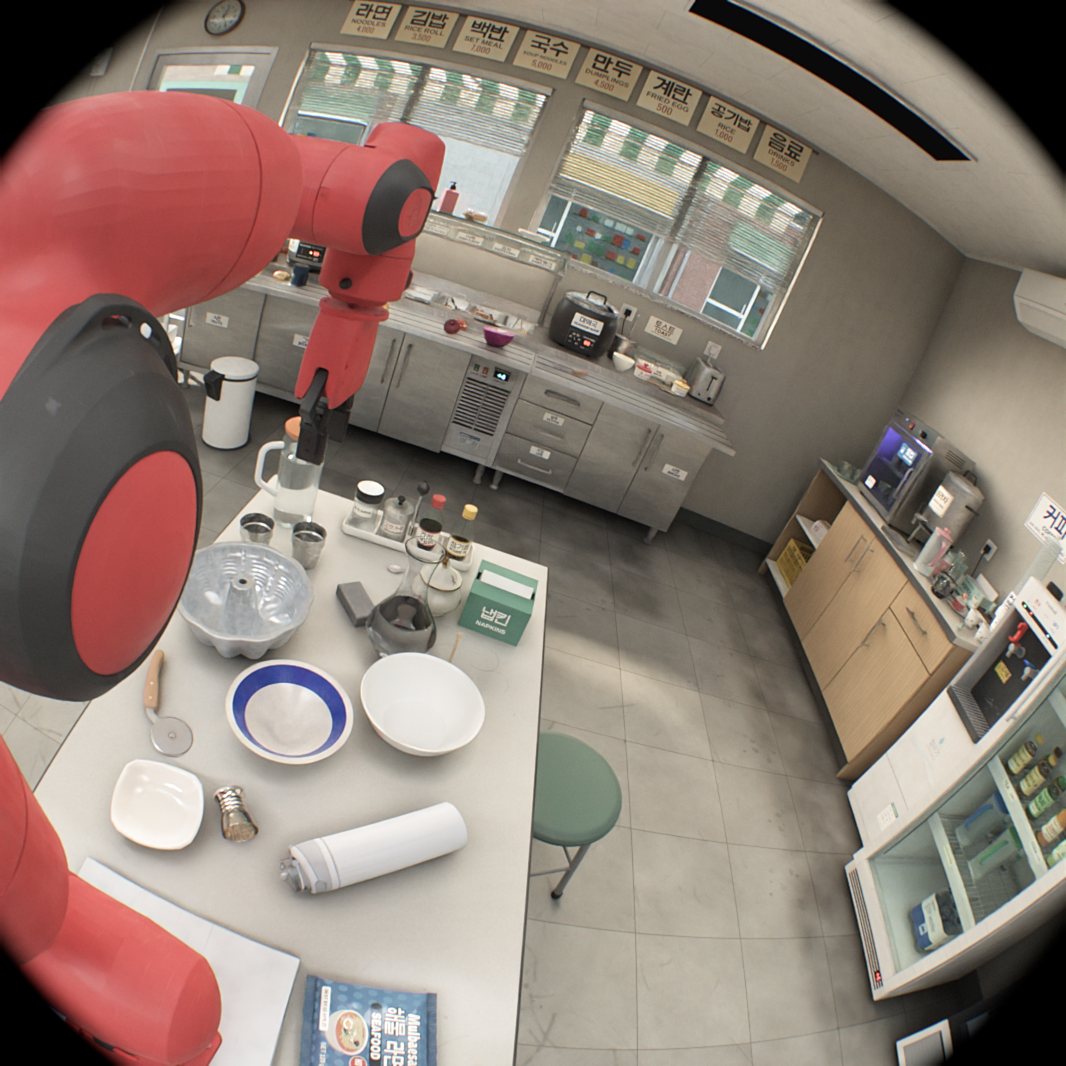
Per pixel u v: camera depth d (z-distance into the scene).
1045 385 2.017
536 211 3.011
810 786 2.241
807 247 2.944
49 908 0.156
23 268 0.110
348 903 0.652
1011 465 2.236
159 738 0.716
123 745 0.682
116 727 0.698
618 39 2.228
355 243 0.407
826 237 2.856
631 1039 1.161
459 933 0.671
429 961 0.622
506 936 0.688
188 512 0.152
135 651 0.142
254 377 2.626
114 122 0.111
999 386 2.387
